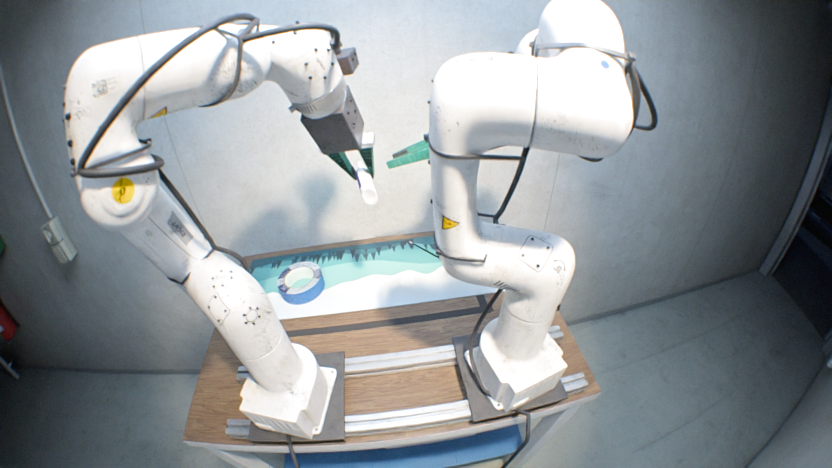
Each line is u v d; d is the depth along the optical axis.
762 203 1.189
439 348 0.577
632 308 1.588
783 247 1.451
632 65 0.162
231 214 0.852
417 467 0.870
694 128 0.834
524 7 0.575
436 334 0.640
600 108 0.176
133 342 1.151
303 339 0.639
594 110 0.178
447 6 0.569
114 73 0.114
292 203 0.873
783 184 1.096
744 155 0.927
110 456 0.904
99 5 0.290
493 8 0.577
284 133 0.729
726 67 0.630
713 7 0.467
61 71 0.348
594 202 1.034
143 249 0.285
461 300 0.710
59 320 0.947
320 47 0.263
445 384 0.550
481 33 0.624
